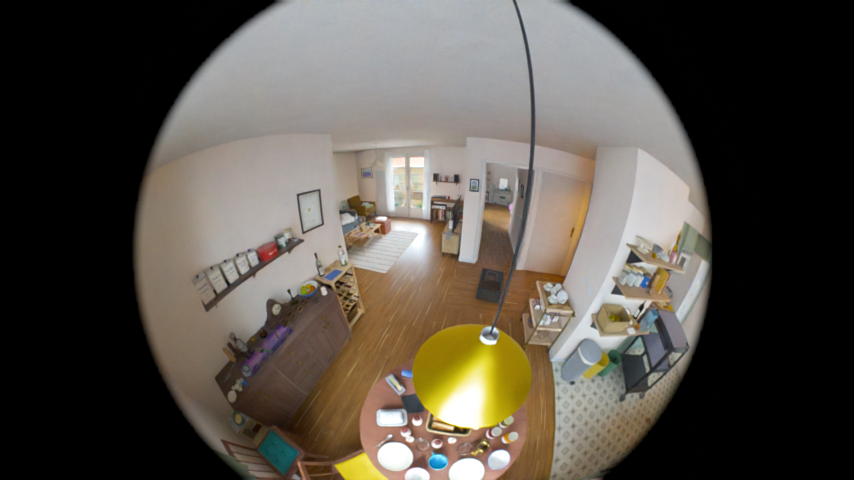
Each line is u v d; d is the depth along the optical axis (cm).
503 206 833.8
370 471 58.3
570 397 120.6
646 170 57.9
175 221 41.4
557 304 165.8
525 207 22.0
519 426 70.8
